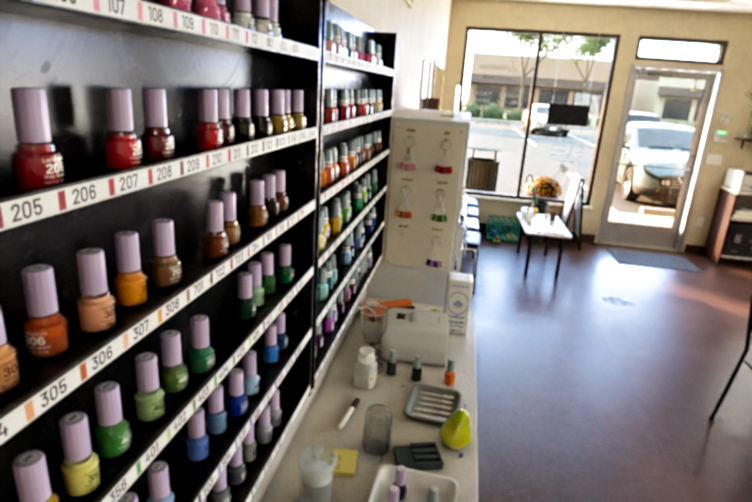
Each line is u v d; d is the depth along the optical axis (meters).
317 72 0.912
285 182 0.981
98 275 0.439
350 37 1.244
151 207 0.578
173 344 0.582
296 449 1.201
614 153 6.237
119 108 0.450
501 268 5.378
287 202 0.906
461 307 1.786
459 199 2.004
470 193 6.703
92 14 0.360
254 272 0.822
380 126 1.848
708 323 4.333
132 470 0.472
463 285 1.763
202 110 0.594
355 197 1.513
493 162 7.883
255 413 0.784
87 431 0.438
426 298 2.146
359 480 1.119
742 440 2.813
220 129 0.609
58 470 0.475
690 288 5.146
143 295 0.509
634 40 5.851
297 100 0.886
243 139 0.703
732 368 3.599
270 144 0.722
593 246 6.407
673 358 3.694
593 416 2.957
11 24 0.374
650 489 2.416
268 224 0.832
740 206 6.039
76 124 0.451
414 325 1.628
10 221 0.312
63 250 0.453
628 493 2.384
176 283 0.559
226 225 0.694
